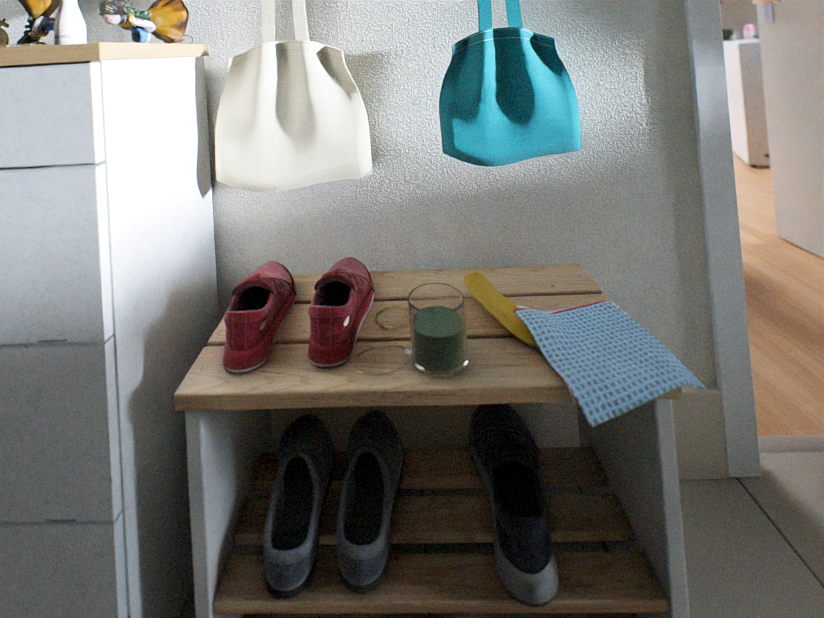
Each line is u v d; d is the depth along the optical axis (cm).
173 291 75.9
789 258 168.7
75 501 58.1
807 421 98.9
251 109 86.9
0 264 59.5
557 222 91.7
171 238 76.5
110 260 60.8
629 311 90.5
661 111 91.3
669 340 90.0
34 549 58.2
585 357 61.9
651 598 58.5
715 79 89.7
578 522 68.3
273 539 66.9
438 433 90.3
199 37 96.4
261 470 80.1
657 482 59.1
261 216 94.7
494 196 92.5
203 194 89.8
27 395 58.8
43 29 88.9
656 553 60.5
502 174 92.5
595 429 78.8
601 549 76.7
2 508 58.6
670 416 58.2
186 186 83.0
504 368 61.6
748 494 84.3
